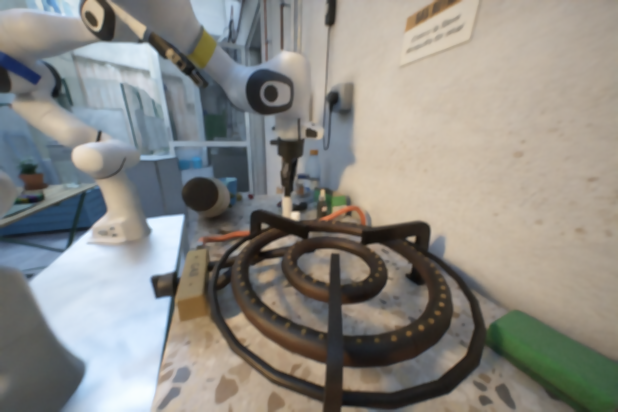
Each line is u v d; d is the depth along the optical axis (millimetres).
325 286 242
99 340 436
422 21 418
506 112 314
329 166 842
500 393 218
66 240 2261
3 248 2088
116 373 376
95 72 6815
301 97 476
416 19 429
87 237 876
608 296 246
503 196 328
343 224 418
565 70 258
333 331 145
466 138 368
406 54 460
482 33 331
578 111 252
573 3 247
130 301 540
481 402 211
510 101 309
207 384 223
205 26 4165
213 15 4152
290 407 205
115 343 430
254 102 426
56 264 691
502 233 334
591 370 207
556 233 279
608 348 249
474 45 343
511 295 332
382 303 336
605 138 236
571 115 257
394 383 226
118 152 766
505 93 313
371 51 560
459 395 216
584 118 248
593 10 235
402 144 497
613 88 228
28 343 299
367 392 150
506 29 304
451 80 381
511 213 321
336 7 686
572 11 248
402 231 329
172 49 560
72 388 346
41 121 688
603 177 240
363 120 619
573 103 255
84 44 658
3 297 272
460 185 386
